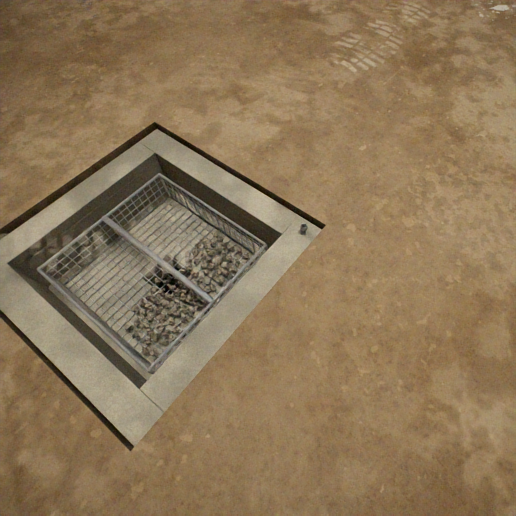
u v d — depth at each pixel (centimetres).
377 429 27.0
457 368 29.4
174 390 29.0
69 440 26.2
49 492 24.6
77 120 43.7
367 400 28.0
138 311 38.3
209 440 26.4
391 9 59.1
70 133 42.5
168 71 49.1
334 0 60.2
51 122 43.4
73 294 39.9
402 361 29.6
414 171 40.5
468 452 26.3
